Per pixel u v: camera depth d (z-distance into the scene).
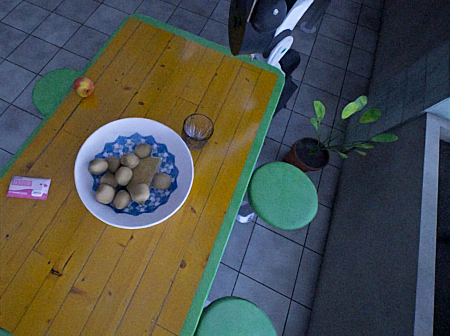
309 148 1.391
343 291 1.086
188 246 0.592
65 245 0.580
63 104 0.730
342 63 1.863
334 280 1.163
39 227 0.593
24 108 1.589
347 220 1.262
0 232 0.585
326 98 1.728
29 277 0.552
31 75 1.692
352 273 1.084
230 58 0.829
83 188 0.568
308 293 1.246
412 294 0.817
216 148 0.696
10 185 0.610
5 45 1.786
